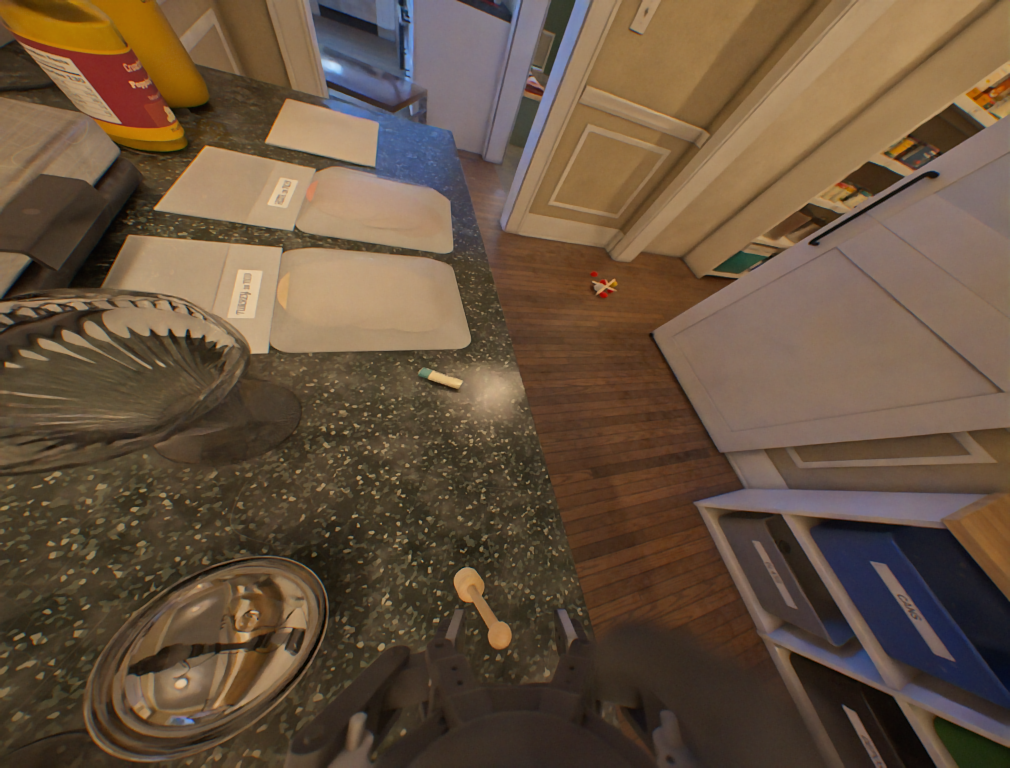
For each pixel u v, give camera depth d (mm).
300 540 224
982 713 716
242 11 986
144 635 160
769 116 1406
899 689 804
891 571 819
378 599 219
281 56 1099
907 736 1000
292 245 371
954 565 899
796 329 1222
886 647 843
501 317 412
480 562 251
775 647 1080
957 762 742
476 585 221
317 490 244
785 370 1265
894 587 816
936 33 1327
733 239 2277
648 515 1250
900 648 817
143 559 196
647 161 1723
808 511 959
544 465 314
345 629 206
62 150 264
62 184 247
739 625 1120
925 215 907
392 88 1793
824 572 934
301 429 264
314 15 3224
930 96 1417
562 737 67
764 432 1347
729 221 2297
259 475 238
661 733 98
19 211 224
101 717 138
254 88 537
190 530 209
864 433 1053
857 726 901
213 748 166
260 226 373
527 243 2078
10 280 223
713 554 1243
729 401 1490
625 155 1668
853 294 1063
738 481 1494
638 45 1217
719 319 1514
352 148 517
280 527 225
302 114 528
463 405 324
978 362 837
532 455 316
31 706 157
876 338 1018
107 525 199
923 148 1675
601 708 123
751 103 1367
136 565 193
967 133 1839
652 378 1714
